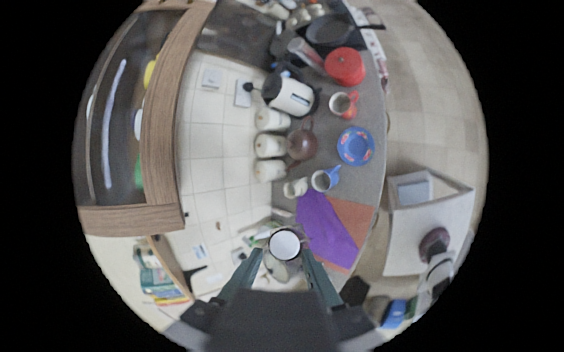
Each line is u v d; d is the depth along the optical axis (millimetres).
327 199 507
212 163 508
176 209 173
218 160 527
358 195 411
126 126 204
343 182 456
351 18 288
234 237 602
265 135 567
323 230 511
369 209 375
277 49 492
